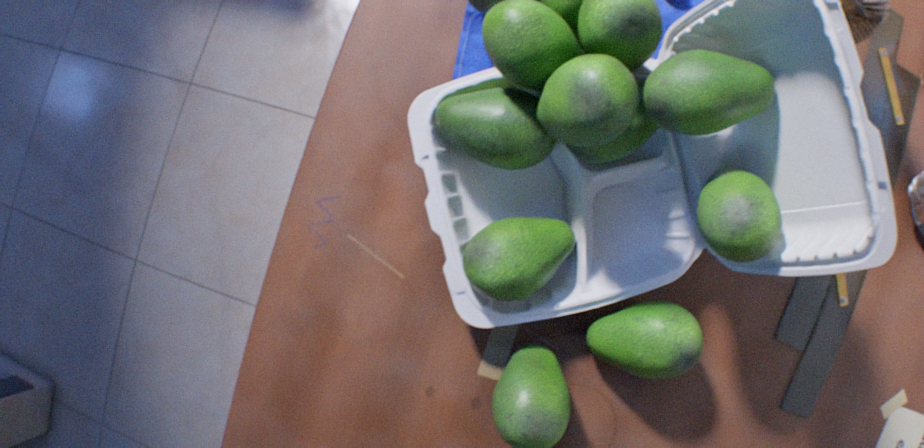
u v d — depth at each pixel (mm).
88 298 1487
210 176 1492
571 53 491
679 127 466
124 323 1486
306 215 589
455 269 552
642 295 587
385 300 587
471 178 585
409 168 589
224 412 1482
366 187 589
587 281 562
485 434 585
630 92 437
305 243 588
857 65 345
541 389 514
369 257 588
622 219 583
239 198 1491
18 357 1484
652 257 577
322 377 586
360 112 590
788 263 457
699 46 514
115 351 1486
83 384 1483
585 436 585
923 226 573
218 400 1482
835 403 584
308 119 1494
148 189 1493
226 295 1488
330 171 590
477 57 587
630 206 583
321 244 588
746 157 514
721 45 501
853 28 510
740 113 453
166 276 1488
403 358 586
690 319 526
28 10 1503
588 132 447
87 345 1485
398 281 588
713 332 586
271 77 1496
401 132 590
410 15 592
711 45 509
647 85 469
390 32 592
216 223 1490
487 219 586
